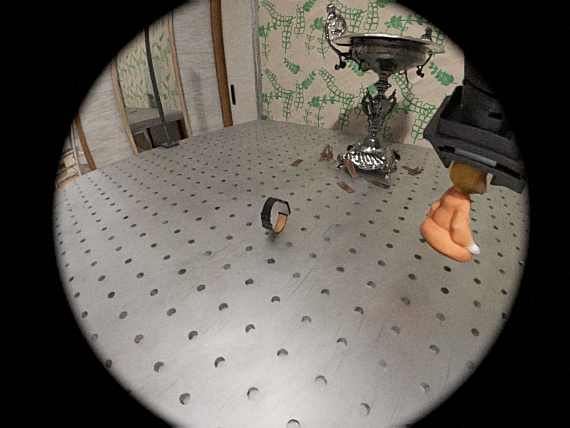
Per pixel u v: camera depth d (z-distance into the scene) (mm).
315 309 269
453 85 676
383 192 520
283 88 1104
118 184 573
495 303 257
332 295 285
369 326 248
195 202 484
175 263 331
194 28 1127
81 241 371
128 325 241
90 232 392
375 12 689
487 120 143
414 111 807
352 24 764
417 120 817
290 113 1157
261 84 1166
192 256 344
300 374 206
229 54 1315
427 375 196
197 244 368
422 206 468
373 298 280
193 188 541
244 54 1250
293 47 956
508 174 158
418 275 309
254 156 732
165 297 279
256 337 239
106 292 278
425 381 192
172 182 572
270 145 835
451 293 280
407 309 264
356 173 613
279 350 229
